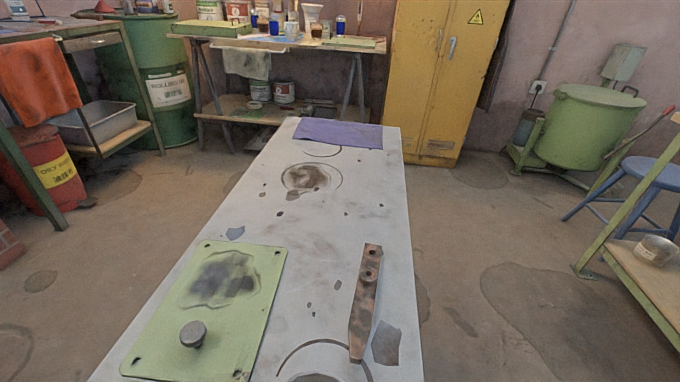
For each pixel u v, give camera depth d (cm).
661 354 110.3
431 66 179.5
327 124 88.0
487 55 171.8
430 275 135.8
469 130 236.8
